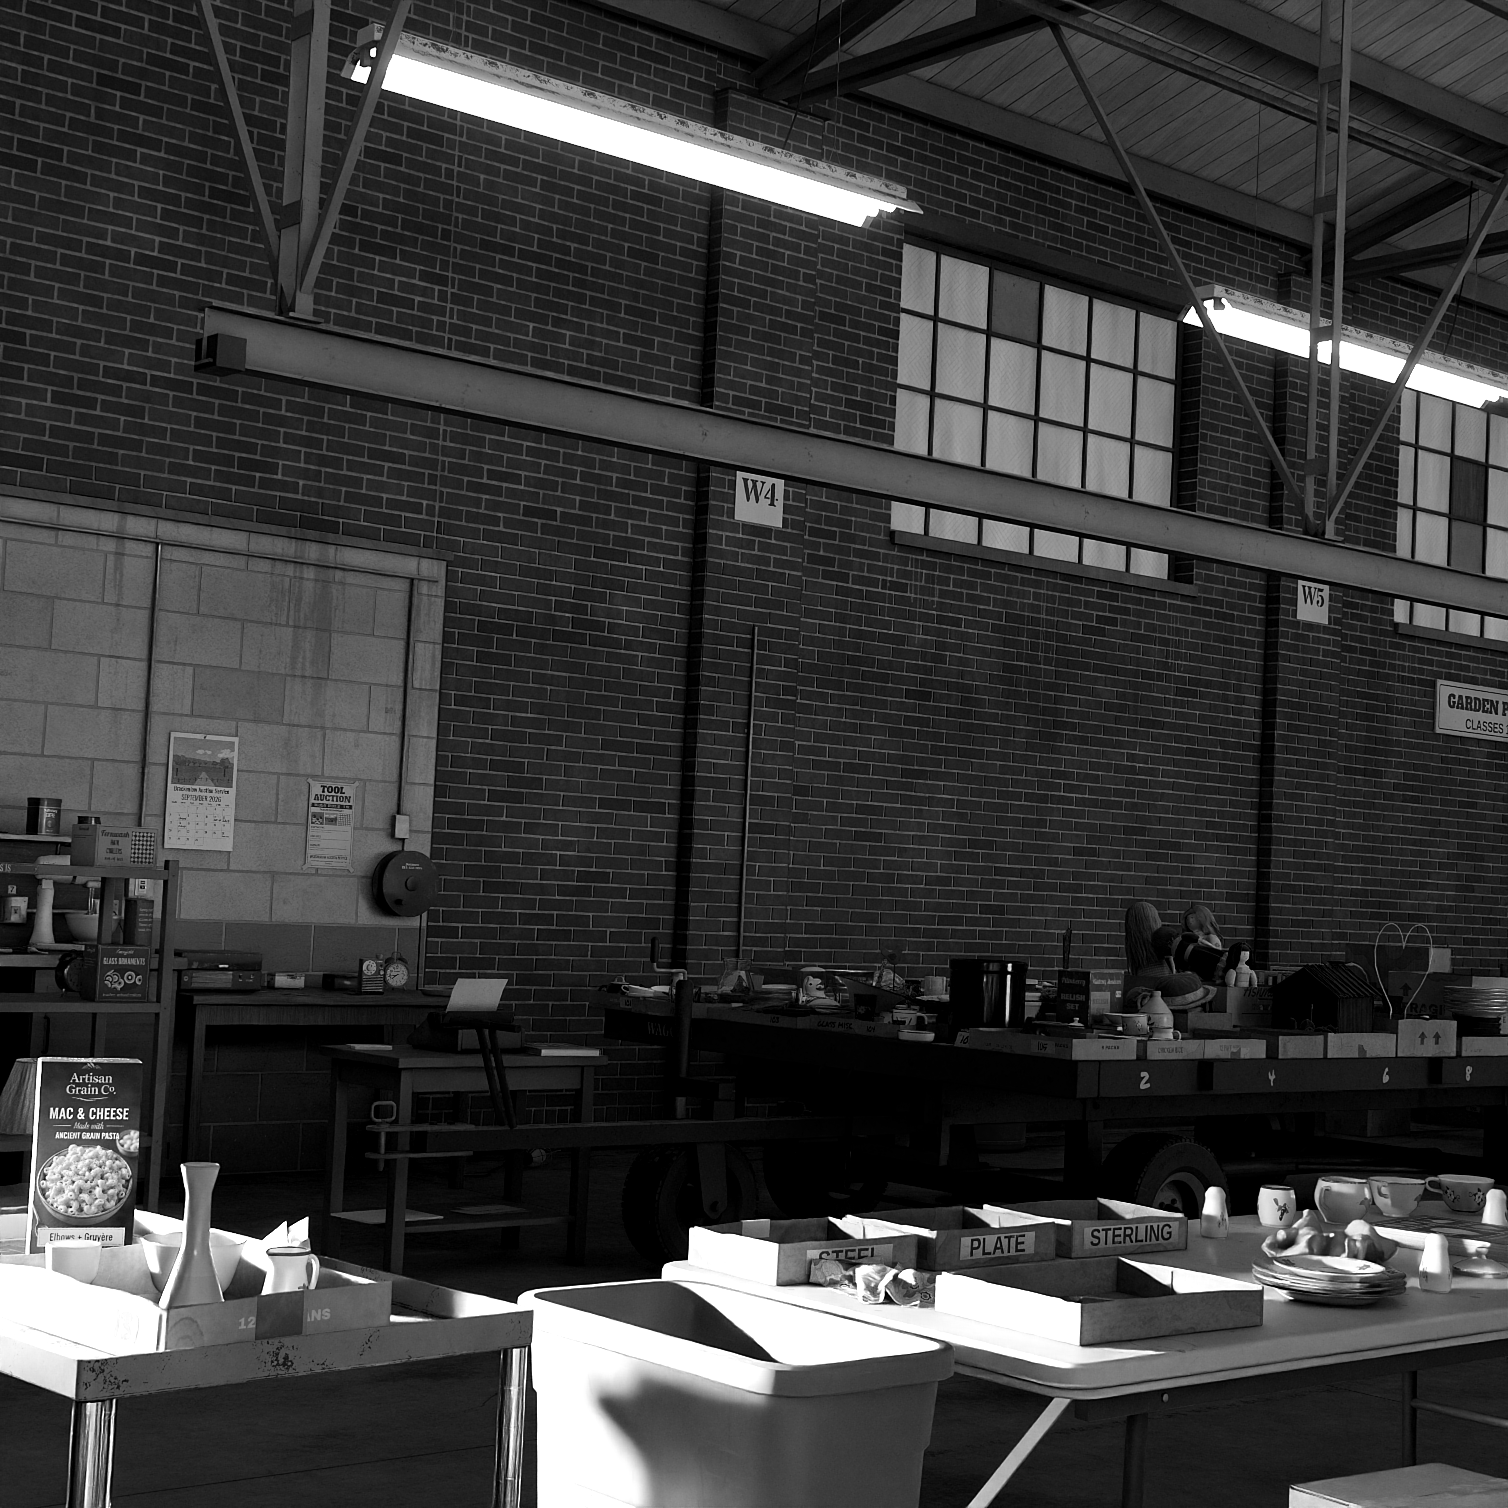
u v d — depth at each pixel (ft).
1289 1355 9.433
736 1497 8.201
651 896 36.774
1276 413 46.823
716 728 37.235
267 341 20.227
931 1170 27.916
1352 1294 10.231
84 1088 8.181
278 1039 32.240
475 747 34.737
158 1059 22.519
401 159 34.071
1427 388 39.662
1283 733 46.385
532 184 35.531
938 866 40.786
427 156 34.356
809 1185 28.848
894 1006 28.167
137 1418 17.623
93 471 31.017
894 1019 25.454
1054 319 43.615
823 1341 9.046
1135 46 34.241
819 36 37.348
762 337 37.956
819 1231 10.965
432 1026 25.027
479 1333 7.077
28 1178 27.454
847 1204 29.258
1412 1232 12.150
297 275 20.232
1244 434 46.263
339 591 32.942
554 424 22.131
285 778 32.365
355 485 33.508
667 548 37.076
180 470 31.791
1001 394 42.691
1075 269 43.185
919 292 41.411
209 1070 31.576
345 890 32.939
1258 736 46.406
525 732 35.306
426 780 33.802
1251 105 42.394
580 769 35.939
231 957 29.999
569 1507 8.926
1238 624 46.088
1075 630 43.079
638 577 36.703
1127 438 44.790
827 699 39.183
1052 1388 8.736
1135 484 44.992
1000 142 41.480
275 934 32.230
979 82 40.436
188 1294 6.707
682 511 37.280
